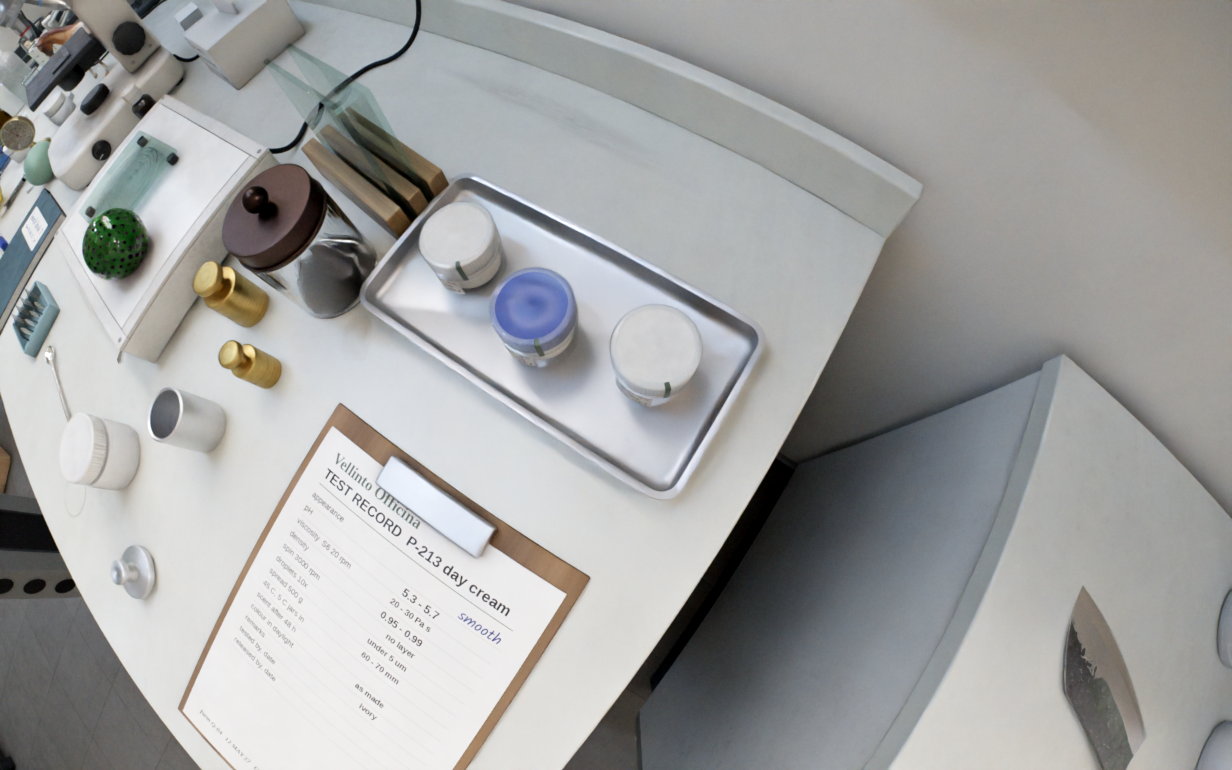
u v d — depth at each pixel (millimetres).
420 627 286
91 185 371
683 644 1011
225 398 341
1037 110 219
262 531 306
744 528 1155
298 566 298
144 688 266
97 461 279
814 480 905
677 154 393
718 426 304
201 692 265
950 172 306
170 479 321
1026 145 244
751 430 324
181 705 261
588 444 320
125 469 309
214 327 361
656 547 304
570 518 311
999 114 241
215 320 363
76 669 998
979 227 327
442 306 353
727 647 752
